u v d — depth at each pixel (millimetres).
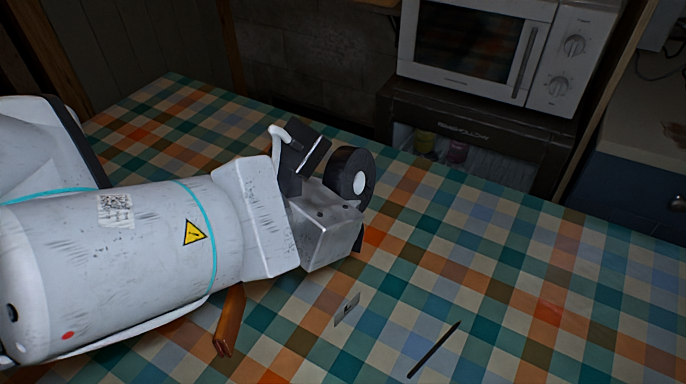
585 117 1139
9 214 241
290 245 343
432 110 1091
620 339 732
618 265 839
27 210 248
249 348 726
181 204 305
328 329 749
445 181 1011
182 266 293
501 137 1044
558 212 938
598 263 842
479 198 970
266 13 1902
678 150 886
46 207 255
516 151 1049
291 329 750
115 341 312
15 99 344
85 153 371
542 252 862
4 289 230
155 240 279
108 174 1038
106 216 267
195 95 1283
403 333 743
